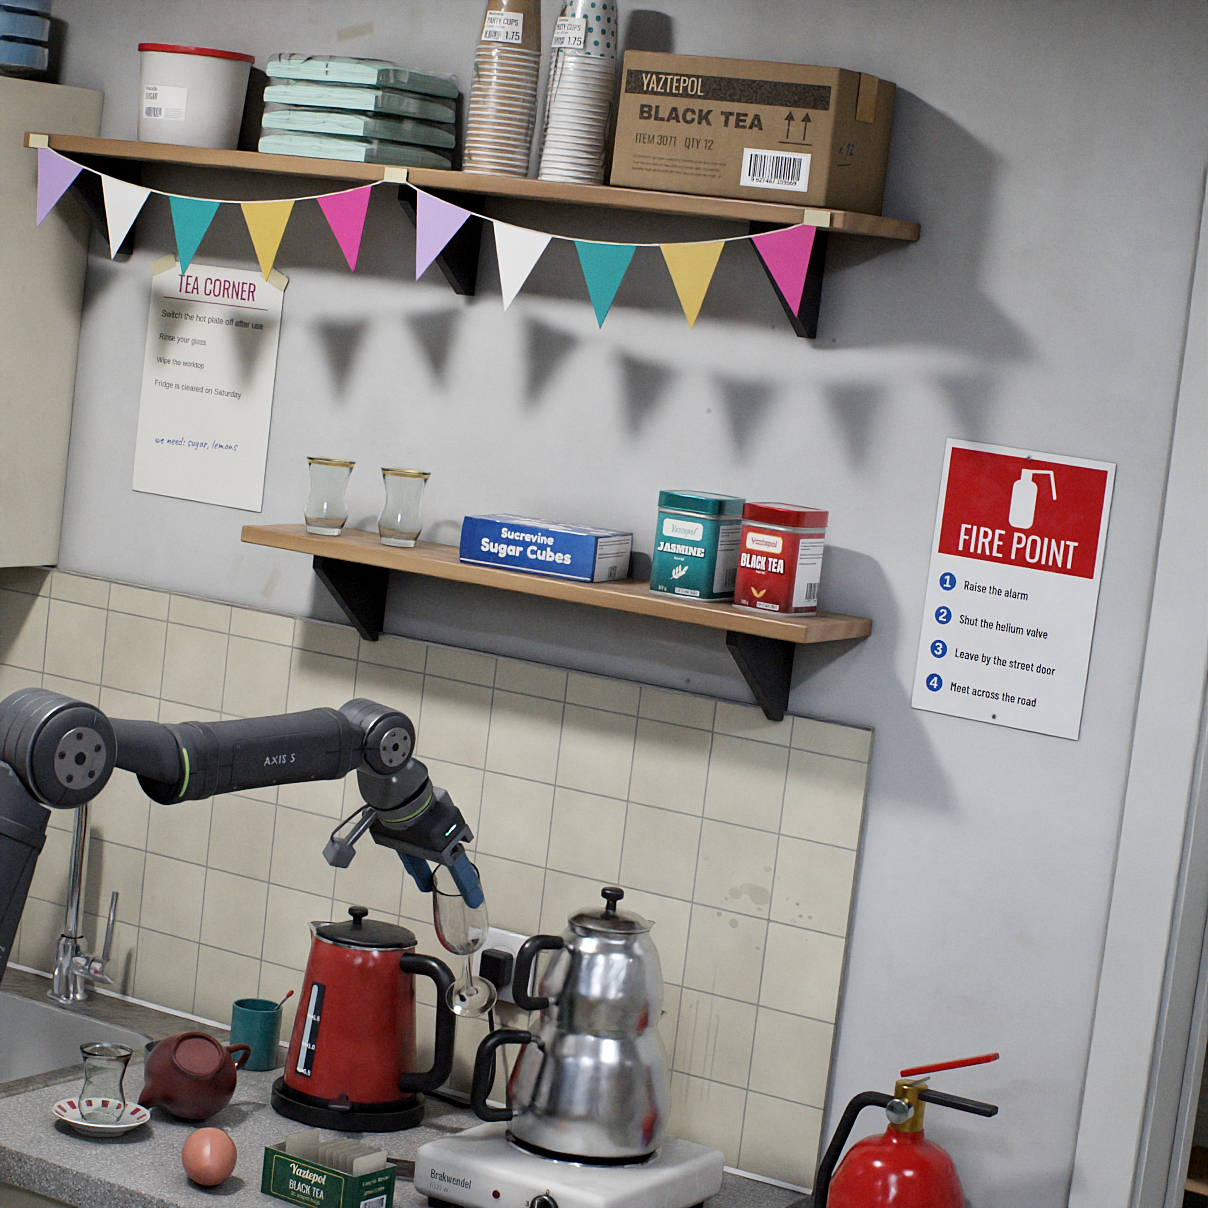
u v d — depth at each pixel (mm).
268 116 3576
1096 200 3230
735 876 3477
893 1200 3220
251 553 3820
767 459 3444
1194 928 3258
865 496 3384
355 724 3101
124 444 3917
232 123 3701
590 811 3572
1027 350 3278
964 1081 3351
